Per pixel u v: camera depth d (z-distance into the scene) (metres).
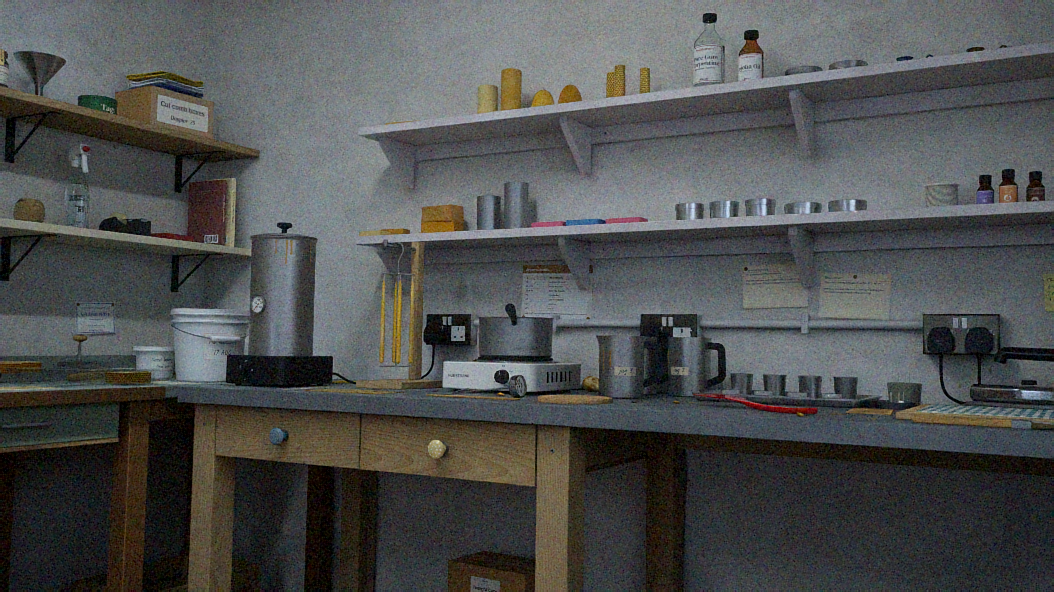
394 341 2.444
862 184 2.204
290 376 2.338
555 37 2.619
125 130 2.769
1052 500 1.989
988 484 2.047
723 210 2.238
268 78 3.136
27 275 2.700
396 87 2.877
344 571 2.773
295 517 2.986
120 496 2.293
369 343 2.878
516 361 2.225
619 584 2.444
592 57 2.560
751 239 2.299
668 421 1.710
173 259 3.112
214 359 2.613
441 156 2.756
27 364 2.543
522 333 2.242
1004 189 1.945
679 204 2.292
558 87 2.606
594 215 2.532
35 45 2.730
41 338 2.733
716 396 1.871
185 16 3.178
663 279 2.428
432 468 1.990
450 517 2.705
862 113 2.189
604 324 2.477
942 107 2.108
